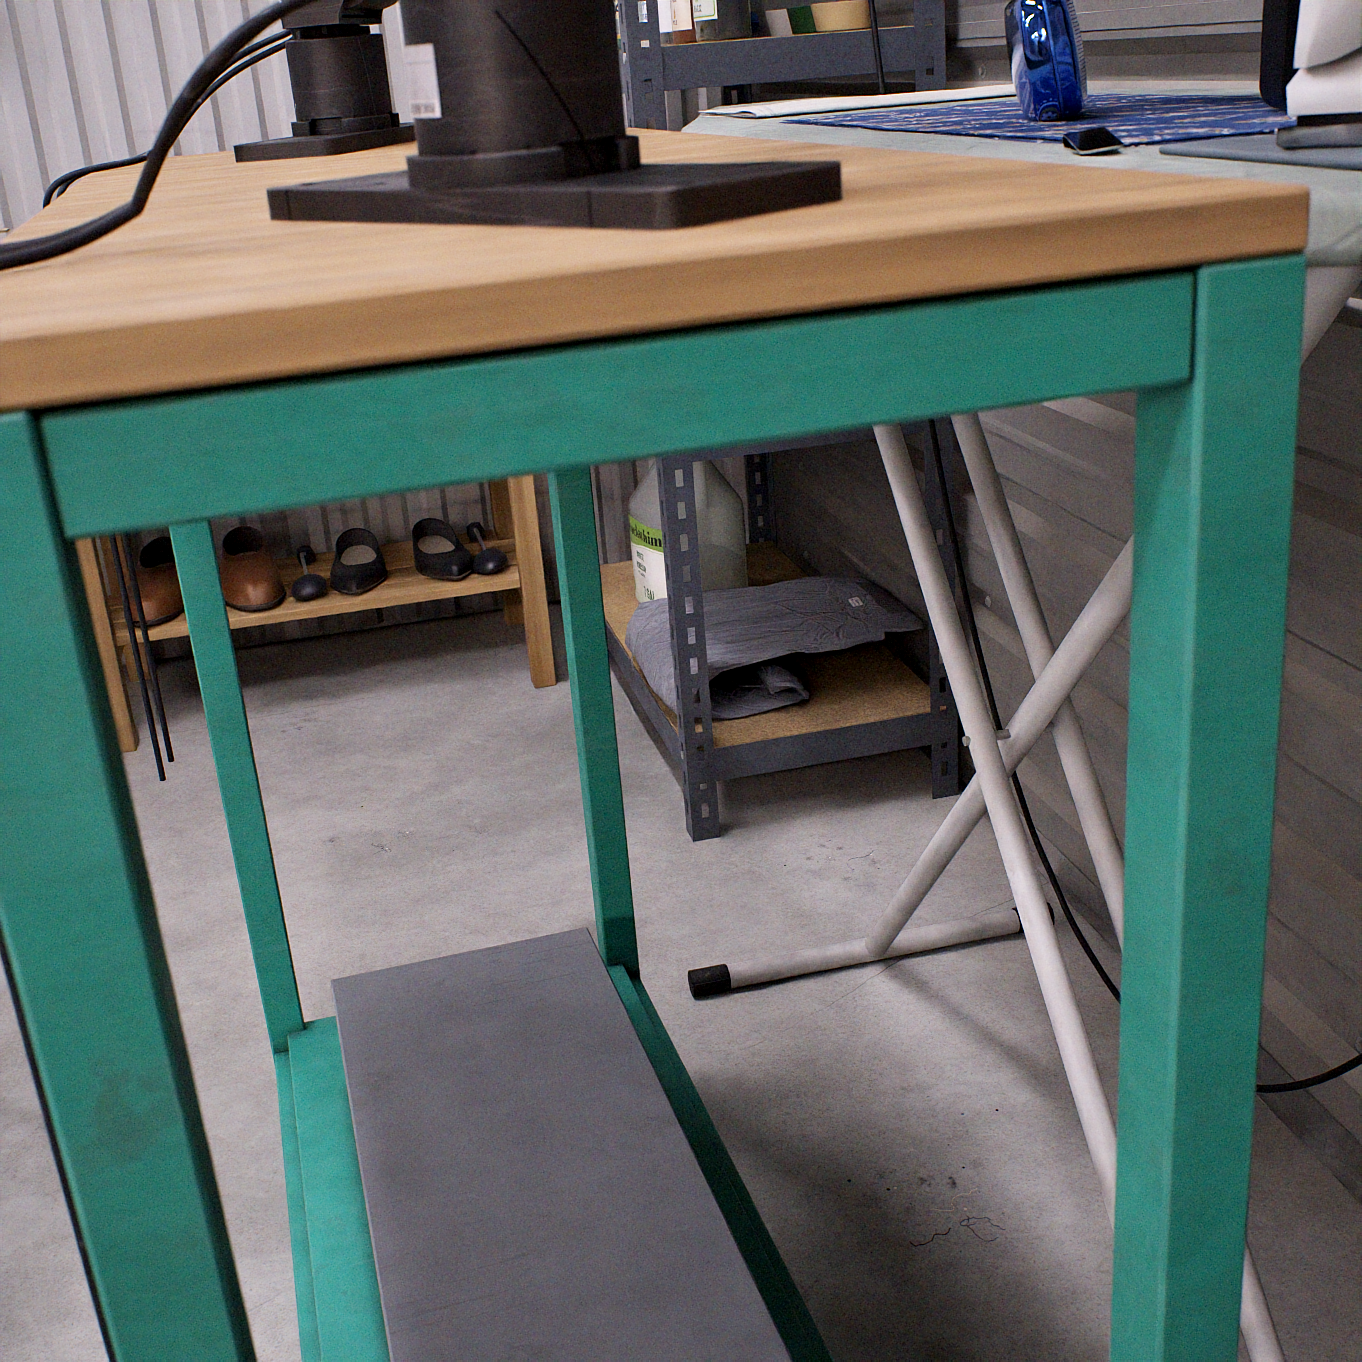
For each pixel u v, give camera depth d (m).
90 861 0.363
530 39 0.445
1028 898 1.168
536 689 2.533
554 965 1.274
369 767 2.298
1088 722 1.708
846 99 1.275
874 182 0.489
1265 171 0.556
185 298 0.350
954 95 1.283
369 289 0.340
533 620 2.497
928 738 2.034
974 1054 1.544
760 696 2.083
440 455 0.356
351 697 2.563
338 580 2.501
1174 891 0.453
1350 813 1.267
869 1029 1.597
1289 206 0.391
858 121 1.062
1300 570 1.281
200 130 2.520
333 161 0.892
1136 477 0.436
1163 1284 0.502
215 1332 0.413
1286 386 0.407
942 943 1.715
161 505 0.343
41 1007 0.371
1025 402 0.391
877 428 1.316
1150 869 0.464
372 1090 1.135
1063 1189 1.355
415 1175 1.044
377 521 2.805
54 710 0.350
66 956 0.369
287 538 2.773
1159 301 0.391
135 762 2.382
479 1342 0.902
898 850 1.942
